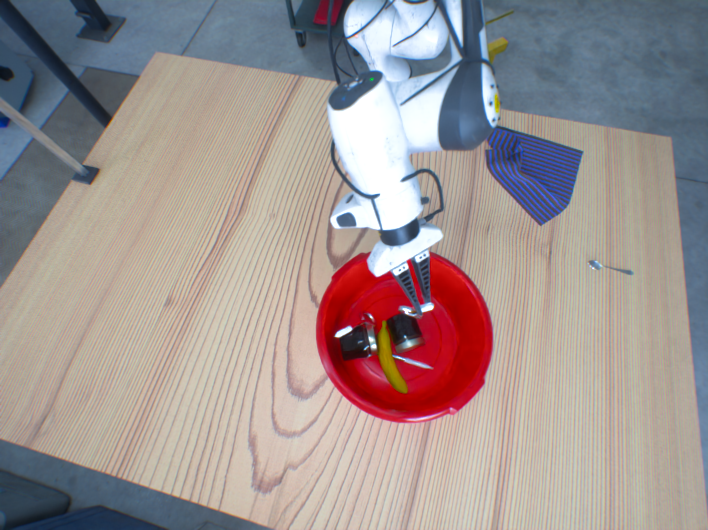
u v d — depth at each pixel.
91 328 0.942
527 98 2.320
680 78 2.349
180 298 0.967
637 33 2.521
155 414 0.857
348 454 0.813
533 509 0.764
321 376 0.880
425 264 0.559
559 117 2.252
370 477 0.794
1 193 2.137
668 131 2.187
